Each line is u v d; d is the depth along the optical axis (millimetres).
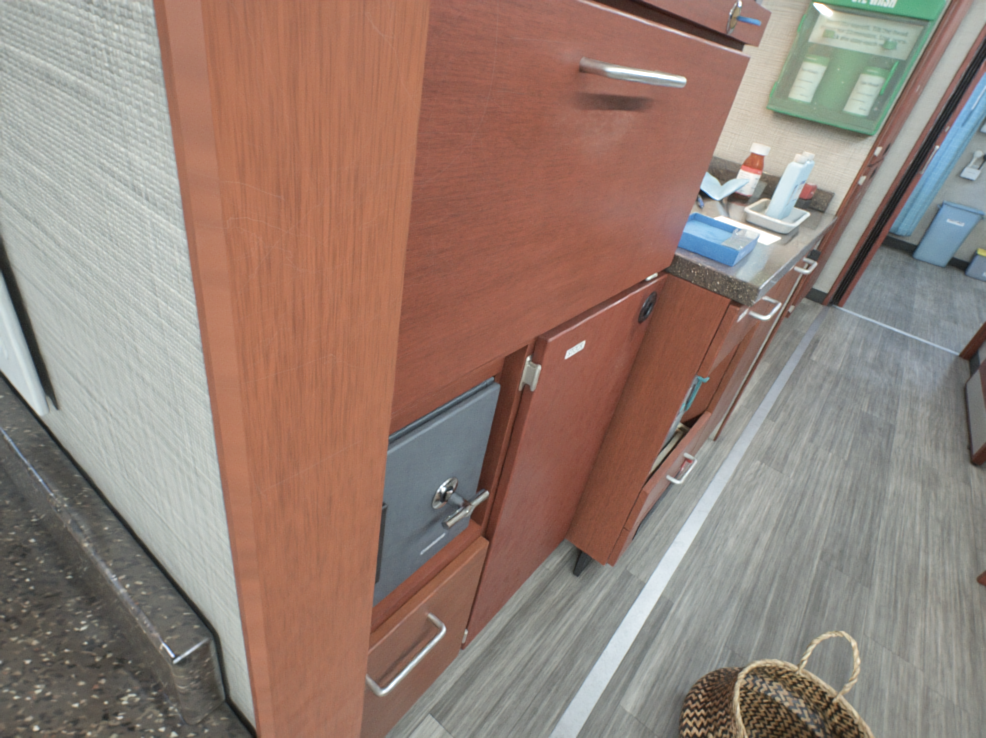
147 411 180
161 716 246
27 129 155
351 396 172
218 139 103
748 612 1462
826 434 2305
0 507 315
